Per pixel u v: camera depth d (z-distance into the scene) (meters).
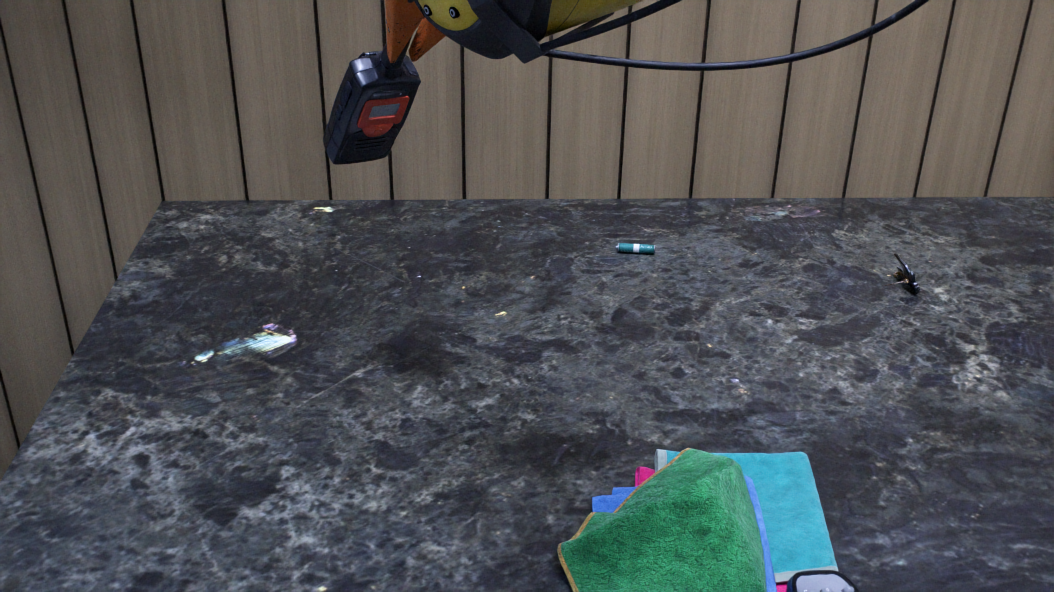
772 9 1.424
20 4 1.399
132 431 0.972
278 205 1.380
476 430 0.981
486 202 1.397
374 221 1.344
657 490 0.870
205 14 1.411
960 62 1.464
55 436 0.964
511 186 1.538
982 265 1.269
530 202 1.399
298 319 1.141
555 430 0.983
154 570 0.824
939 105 1.493
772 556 0.827
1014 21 1.438
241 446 0.956
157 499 0.894
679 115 1.492
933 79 1.475
